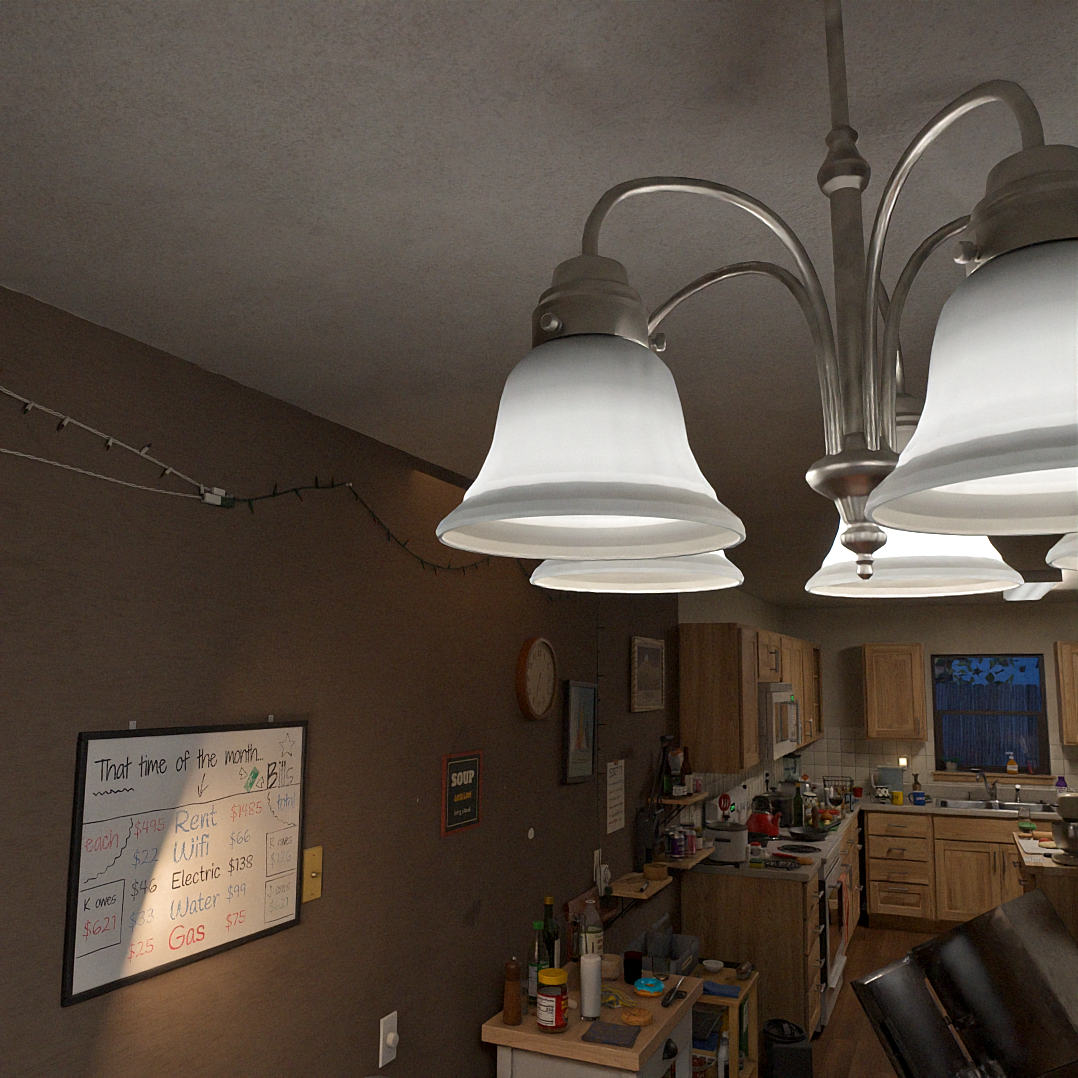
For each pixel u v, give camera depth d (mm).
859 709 7437
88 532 1511
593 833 3516
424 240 1244
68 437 1485
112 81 901
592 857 3493
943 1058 3697
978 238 406
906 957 4037
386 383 1863
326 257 1297
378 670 2263
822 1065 4257
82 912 1443
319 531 2080
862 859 7073
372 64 878
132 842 1543
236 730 1783
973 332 381
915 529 465
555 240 1240
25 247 1264
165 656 1648
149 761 1588
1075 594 6248
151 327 1566
